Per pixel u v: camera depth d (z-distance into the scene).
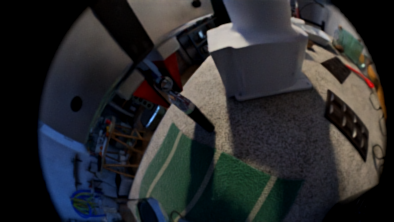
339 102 0.060
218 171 0.109
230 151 0.115
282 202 0.069
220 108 0.142
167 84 0.065
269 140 0.102
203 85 0.174
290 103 0.104
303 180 0.068
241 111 0.128
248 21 0.057
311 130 0.082
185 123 0.157
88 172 0.754
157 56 0.050
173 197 0.117
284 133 0.097
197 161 0.123
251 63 0.080
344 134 0.052
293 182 0.072
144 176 0.151
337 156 0.054
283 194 0.072
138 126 1.951
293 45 0.051
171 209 0.111
